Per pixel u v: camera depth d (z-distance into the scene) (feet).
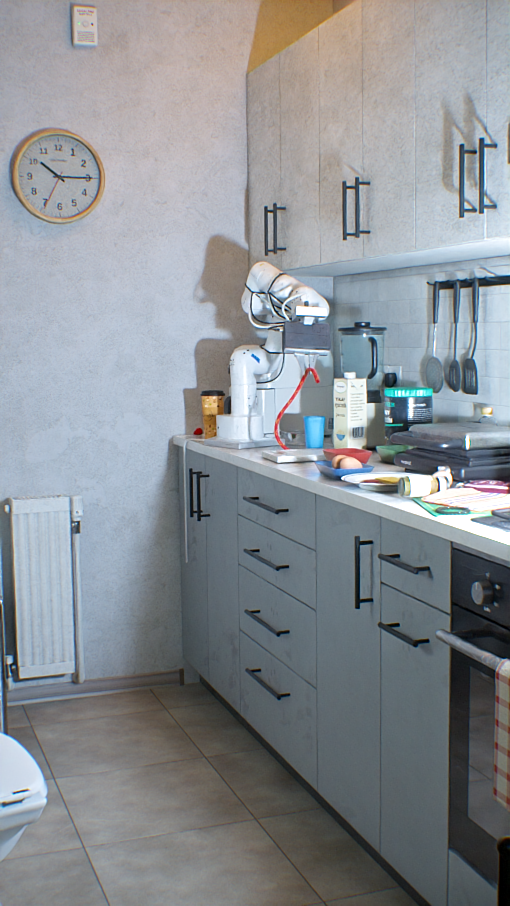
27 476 12.067
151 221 12.257
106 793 9.851
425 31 8.507
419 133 8.686
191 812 9.442
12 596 12.137
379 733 7.843
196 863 8.523
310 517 8.893
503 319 9.610
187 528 12.388
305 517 8.995
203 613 11.945
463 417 10.342
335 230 10.318
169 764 10.507
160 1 12.049
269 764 10.479
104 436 12.314
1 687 11.050
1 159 11.647
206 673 11.948
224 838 8.945
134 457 12.453
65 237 11.955
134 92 12.052
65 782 10.102
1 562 12.061
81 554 12.354
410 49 8.753
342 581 8.343
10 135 11.653
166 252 12.349
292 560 9.322
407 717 7.411
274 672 9.880
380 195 9.393
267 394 11.687
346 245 10.101
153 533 12.614
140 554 12.586
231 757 10.663
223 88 12.385
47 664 11.994
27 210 11.773
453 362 10.168
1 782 6.687
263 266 10.807
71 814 9.421
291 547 9.329
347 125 9.950
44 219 11.735
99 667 12.551
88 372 12.183
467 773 6.675
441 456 8.604
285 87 11.332
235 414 11.273
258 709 10.351
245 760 10.584
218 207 12.501
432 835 7.142
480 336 9.985
